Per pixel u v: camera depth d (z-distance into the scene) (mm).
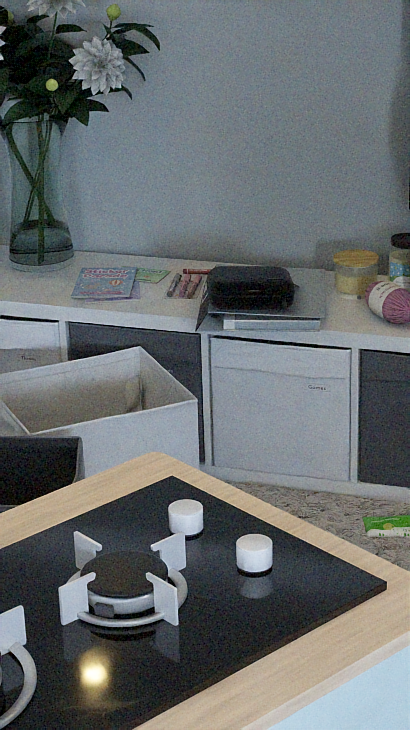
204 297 3539
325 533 1470
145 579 1335
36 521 1508
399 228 3668
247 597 1350
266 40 3593
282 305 3332
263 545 1385
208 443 3583
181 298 3586
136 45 3594
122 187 3854
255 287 3345
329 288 3624
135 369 3523
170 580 1381
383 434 3435
